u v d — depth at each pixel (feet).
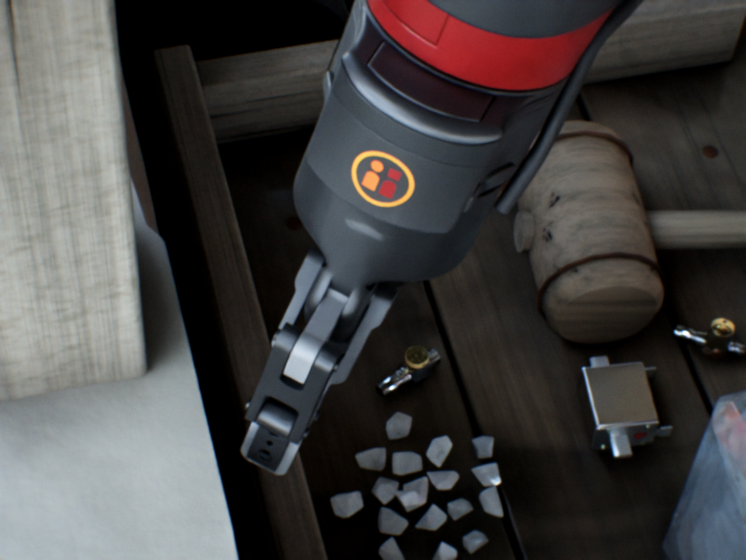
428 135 2.027
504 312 4.387
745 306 4.432
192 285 4.501
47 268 2.292
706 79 4.859
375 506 4.064
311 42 6.011
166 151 4.494
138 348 2.487
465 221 2.272
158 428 2.498
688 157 4.698
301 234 4.494
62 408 2.504
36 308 2.354
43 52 1.981
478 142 2.038
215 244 4.096
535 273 4.275
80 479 2.441
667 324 4.389
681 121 4.768
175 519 2.417
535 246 4.273
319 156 2.129
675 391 4.279
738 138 4.744
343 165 2.103
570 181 4.266
